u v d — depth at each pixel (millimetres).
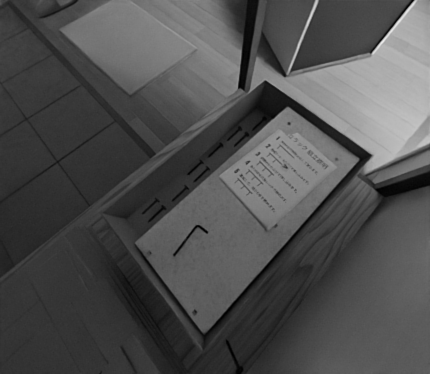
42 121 758
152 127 734
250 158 369
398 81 778
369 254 328
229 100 518
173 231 327
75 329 304
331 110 738
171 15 960
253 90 411
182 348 335
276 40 789
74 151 707
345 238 389
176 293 295
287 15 680
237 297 291
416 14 913
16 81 835
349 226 397
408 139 686
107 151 703
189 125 732
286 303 354
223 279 299
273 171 359
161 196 426
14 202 645
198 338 271
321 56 759
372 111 731
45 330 304
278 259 305
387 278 261
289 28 688
